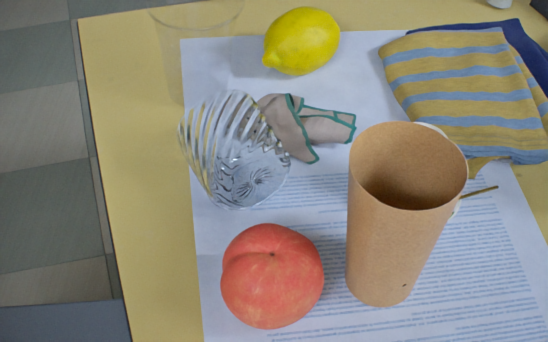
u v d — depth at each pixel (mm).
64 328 892
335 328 590
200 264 629
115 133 739
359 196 515
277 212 675
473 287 625
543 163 740
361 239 546
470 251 653
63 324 896
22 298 1444
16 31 2089
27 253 1526
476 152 721
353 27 891
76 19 2140
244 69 820
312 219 671
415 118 748
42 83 1925
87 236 1570
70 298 1454
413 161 579
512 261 646
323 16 786
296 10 787
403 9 927
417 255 545
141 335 576
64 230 1577
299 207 681
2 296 1443
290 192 693
